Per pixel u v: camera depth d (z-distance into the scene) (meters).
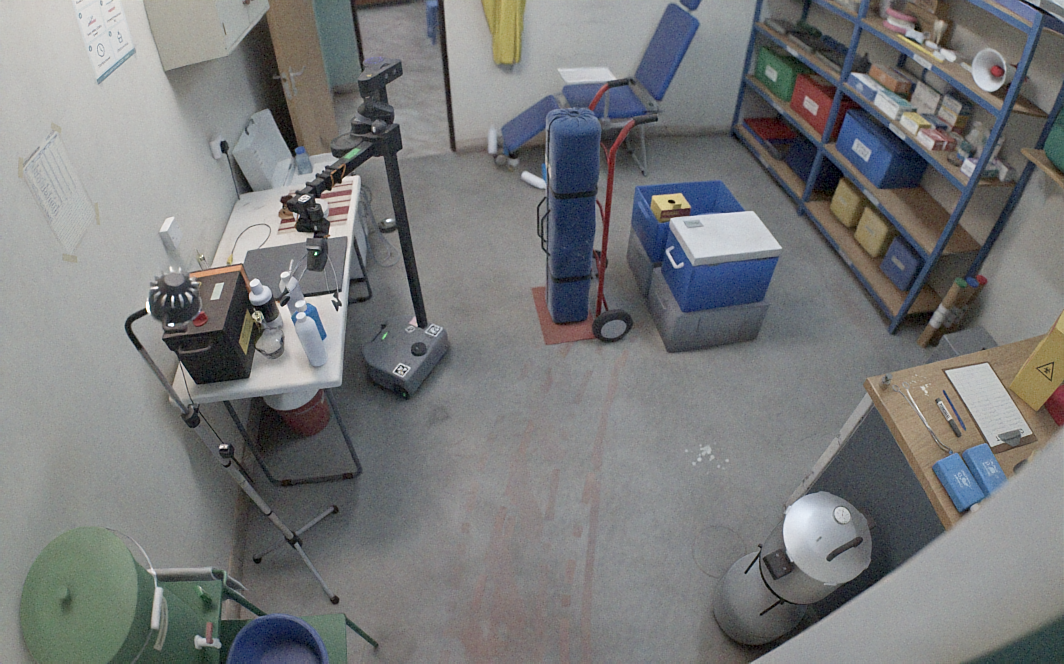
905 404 1.392
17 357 0.905
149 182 1.573
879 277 2.912
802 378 2.561
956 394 1.412
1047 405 1.368
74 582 0.778
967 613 0.449
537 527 2.061
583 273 2.550
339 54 4.521
